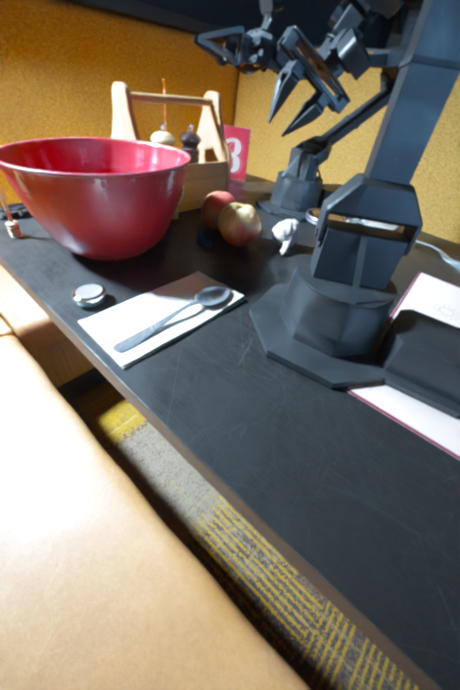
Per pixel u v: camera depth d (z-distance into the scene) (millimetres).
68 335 369
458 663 164
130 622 374
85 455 534
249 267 509
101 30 911
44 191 342
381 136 243
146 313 379
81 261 469
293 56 430
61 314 366
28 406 594
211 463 244
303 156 691
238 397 299
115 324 356
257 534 841
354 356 348
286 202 737
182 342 351
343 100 481
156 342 339
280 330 370
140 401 284
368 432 282
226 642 367
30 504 463
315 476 245
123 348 324
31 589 386
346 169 1252
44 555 415
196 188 672
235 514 877
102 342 328
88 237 402
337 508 227
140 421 1080
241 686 338
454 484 250
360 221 737
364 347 344
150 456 985
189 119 1312
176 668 346
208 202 569
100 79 978
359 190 266
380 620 177
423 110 224
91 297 373
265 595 736
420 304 477
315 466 251
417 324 334
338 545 207
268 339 355
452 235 1109
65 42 860
